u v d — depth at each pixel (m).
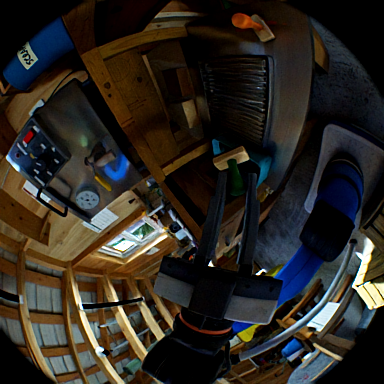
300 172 0.682
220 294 0.079
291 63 0.065
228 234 0.587
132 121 0.253
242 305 0.082
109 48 0.096
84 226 0.864
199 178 0.593
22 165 0.119
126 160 0.335
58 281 0.807
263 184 0.441
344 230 0.128
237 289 0.092
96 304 0.854
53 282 0.732
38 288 0.506
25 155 0.116
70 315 0.690
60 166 0.199
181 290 0.108
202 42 0.136
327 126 0.216
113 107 0.205
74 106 0.158
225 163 0.187
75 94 0.140
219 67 0.177
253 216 0.127
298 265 0.223
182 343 0.073
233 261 2.956
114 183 0.359
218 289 0.081
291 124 0.154
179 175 0.637
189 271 0.115
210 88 0.238
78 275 1.169
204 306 0.078
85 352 0.449
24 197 0.334
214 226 0.140
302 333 0.324
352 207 0.138
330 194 0.209
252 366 0.952
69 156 0.210
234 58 0.122
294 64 0.063
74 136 0.203
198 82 0.269
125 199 0.957
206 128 0.419
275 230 1.386
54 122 0.147
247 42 0.083
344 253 0.416
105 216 0.940
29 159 0.129
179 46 0.182
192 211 1.024
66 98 0.132
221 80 0.207
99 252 1.157
